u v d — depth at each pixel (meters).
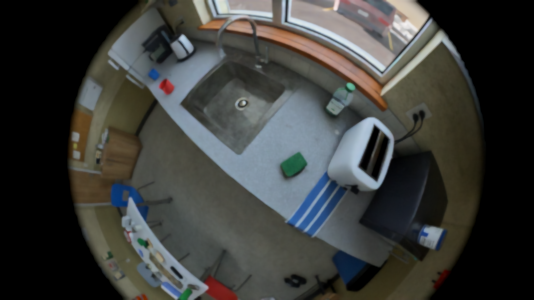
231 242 1.319
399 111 0.351
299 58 0.492
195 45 0.671
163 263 0.580
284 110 0.567
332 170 0.466
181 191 1.401
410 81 0.214
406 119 0.344
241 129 0.733
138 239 0.587
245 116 0.744
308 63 0.491
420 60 0.121
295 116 0.563
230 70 0.700
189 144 1.485
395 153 0.539
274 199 0.517
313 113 0.565
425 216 0.215
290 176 0.529
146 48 0.410
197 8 0.302
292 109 0.568
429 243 0.133
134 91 0.991
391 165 0.487
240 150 0.541
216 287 0.826
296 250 1.304
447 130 0.161
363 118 0.559
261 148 0.545
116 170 0.977
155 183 1.411
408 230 0.214
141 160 1.460
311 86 0.587
